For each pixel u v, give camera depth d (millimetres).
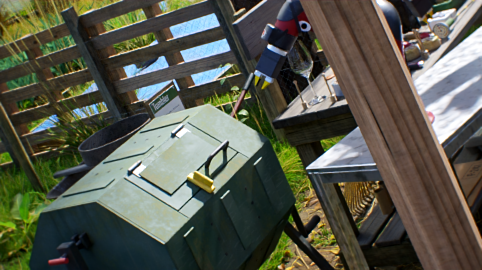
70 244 2806
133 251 2809
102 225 2820
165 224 2800
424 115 940
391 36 926
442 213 951
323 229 4751
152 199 2861
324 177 3006
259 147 3181
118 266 2864
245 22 3669
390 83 918
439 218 950
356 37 901
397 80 921
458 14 3950
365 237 3881
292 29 3355
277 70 3408
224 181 3009
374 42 909
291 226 3442
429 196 943
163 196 2884
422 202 946
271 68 3393
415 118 932
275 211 3177
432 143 941
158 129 3239
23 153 6992
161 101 3773
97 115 7763
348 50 907
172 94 3832
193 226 2853
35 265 3034
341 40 905
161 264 2781
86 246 2856
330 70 4063
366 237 3877
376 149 950
